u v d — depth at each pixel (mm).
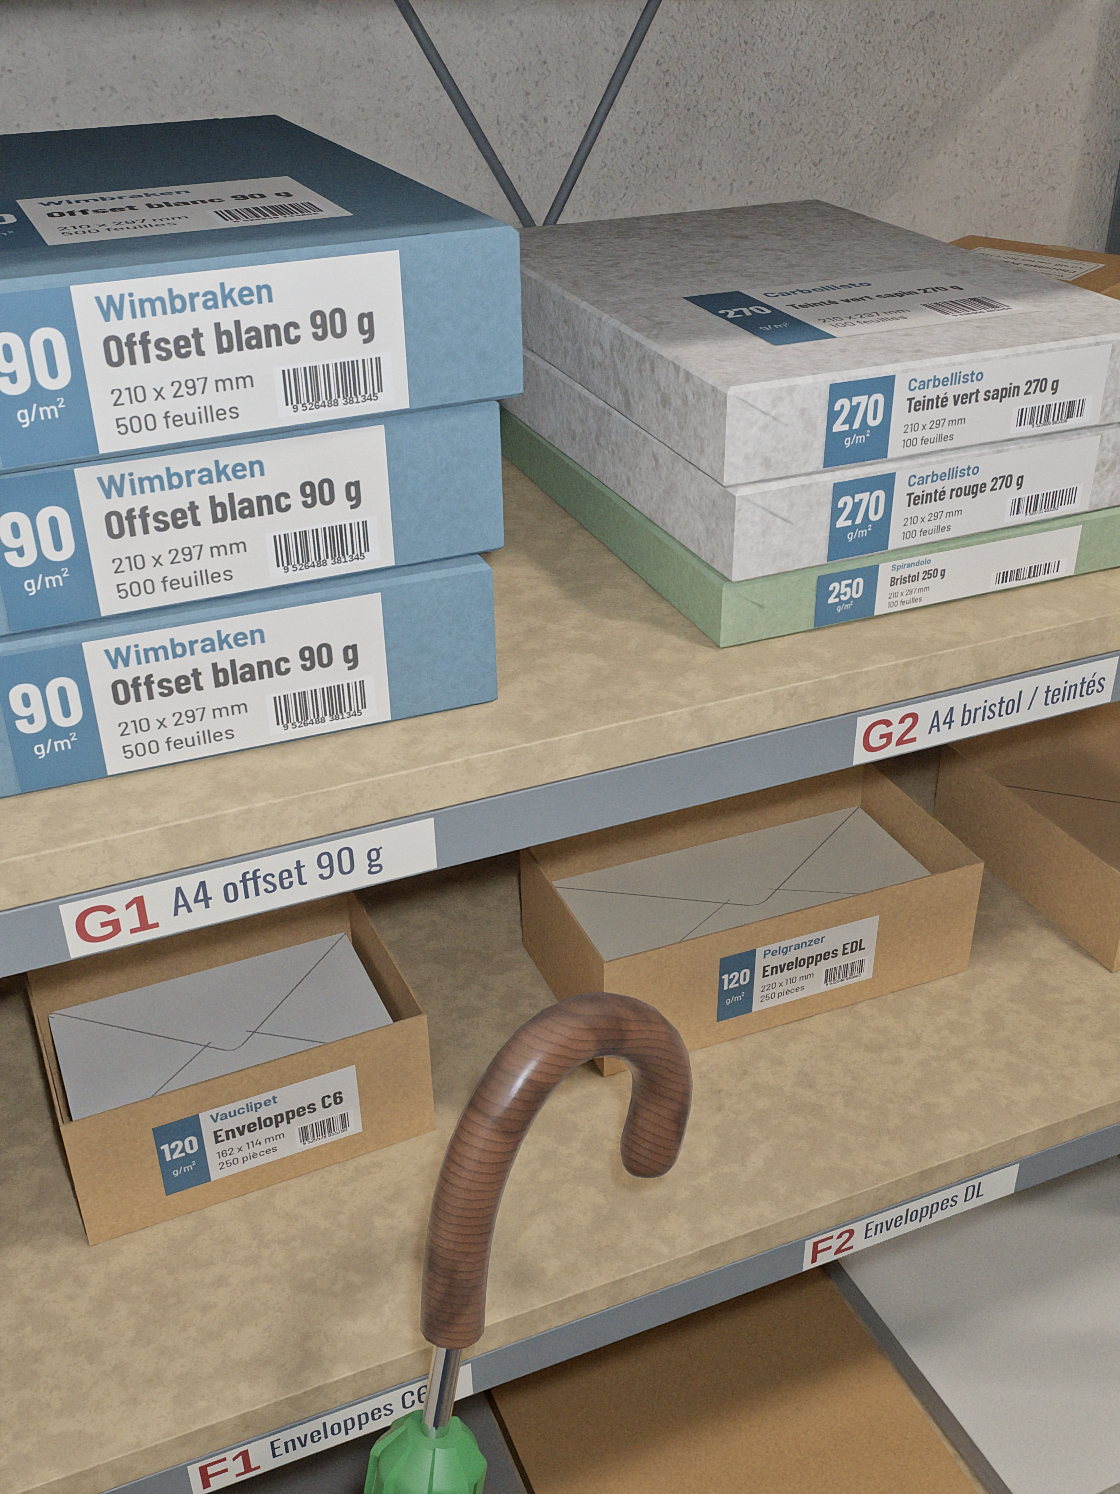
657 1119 585
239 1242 720
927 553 612
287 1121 734
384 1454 558
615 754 552
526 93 941
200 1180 728
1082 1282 1240
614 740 549
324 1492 1081
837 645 598
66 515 472
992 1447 1112
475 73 923
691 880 888
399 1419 575
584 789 554
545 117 953
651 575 643
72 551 478
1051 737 1032
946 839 877
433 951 912
